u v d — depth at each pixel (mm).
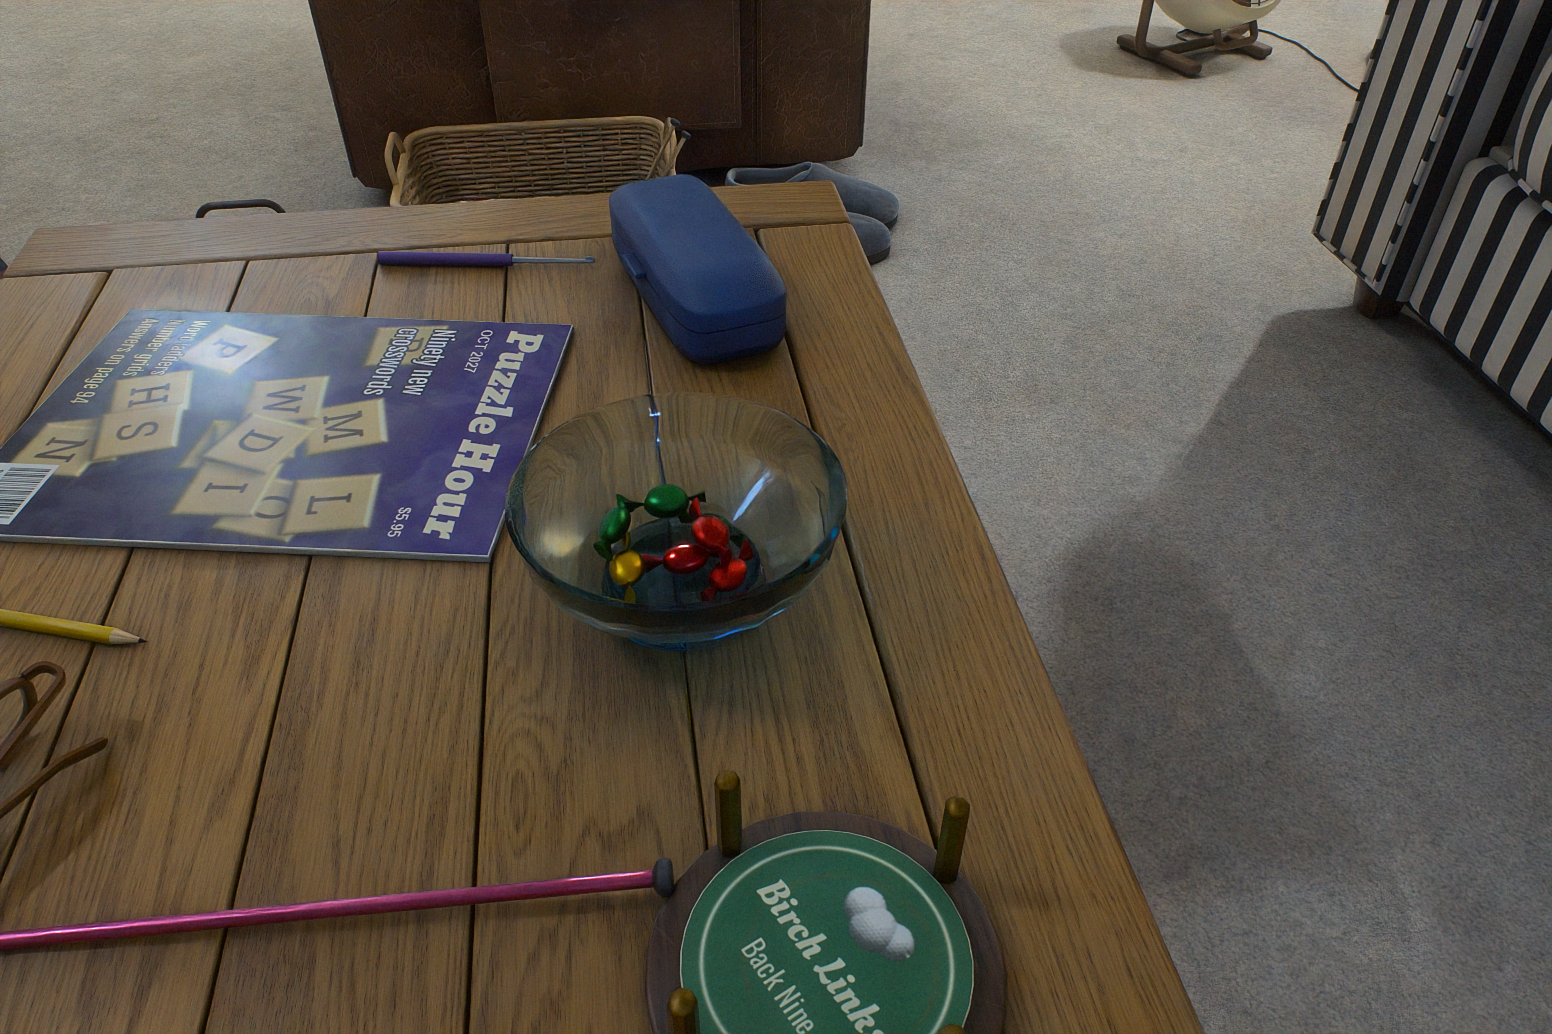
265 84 2173
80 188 1830
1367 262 1444
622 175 1683
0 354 664
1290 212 1802
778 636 501
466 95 1693
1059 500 1264
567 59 1630
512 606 514
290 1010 374
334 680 480
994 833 427
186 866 414
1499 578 1176
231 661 488
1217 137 2022
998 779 445
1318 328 1541
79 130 2003
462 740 457
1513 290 1257
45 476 574
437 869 413
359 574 528
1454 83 1264
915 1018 359
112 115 2054
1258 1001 836
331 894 405
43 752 451
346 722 463
